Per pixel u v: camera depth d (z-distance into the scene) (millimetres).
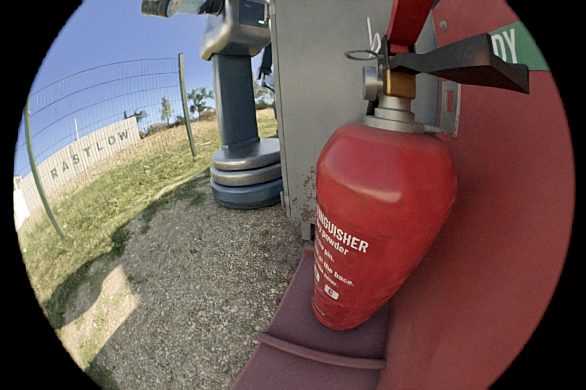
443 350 56
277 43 310
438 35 113
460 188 142
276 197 858
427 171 80
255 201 820
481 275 66
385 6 166
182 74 1429
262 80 967
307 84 346
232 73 775
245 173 772
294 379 159
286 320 295
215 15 467
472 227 105
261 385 142
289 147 448
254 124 1025
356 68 285
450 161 83
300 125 406
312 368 182
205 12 368
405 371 84
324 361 182
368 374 144
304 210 537
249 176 777
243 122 957
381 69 102
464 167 134
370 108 212
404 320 185
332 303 187
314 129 397
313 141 414
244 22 490
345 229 121
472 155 115
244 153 839
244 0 412
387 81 95
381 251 107
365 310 168
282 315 308
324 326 274
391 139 92
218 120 882
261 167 812
